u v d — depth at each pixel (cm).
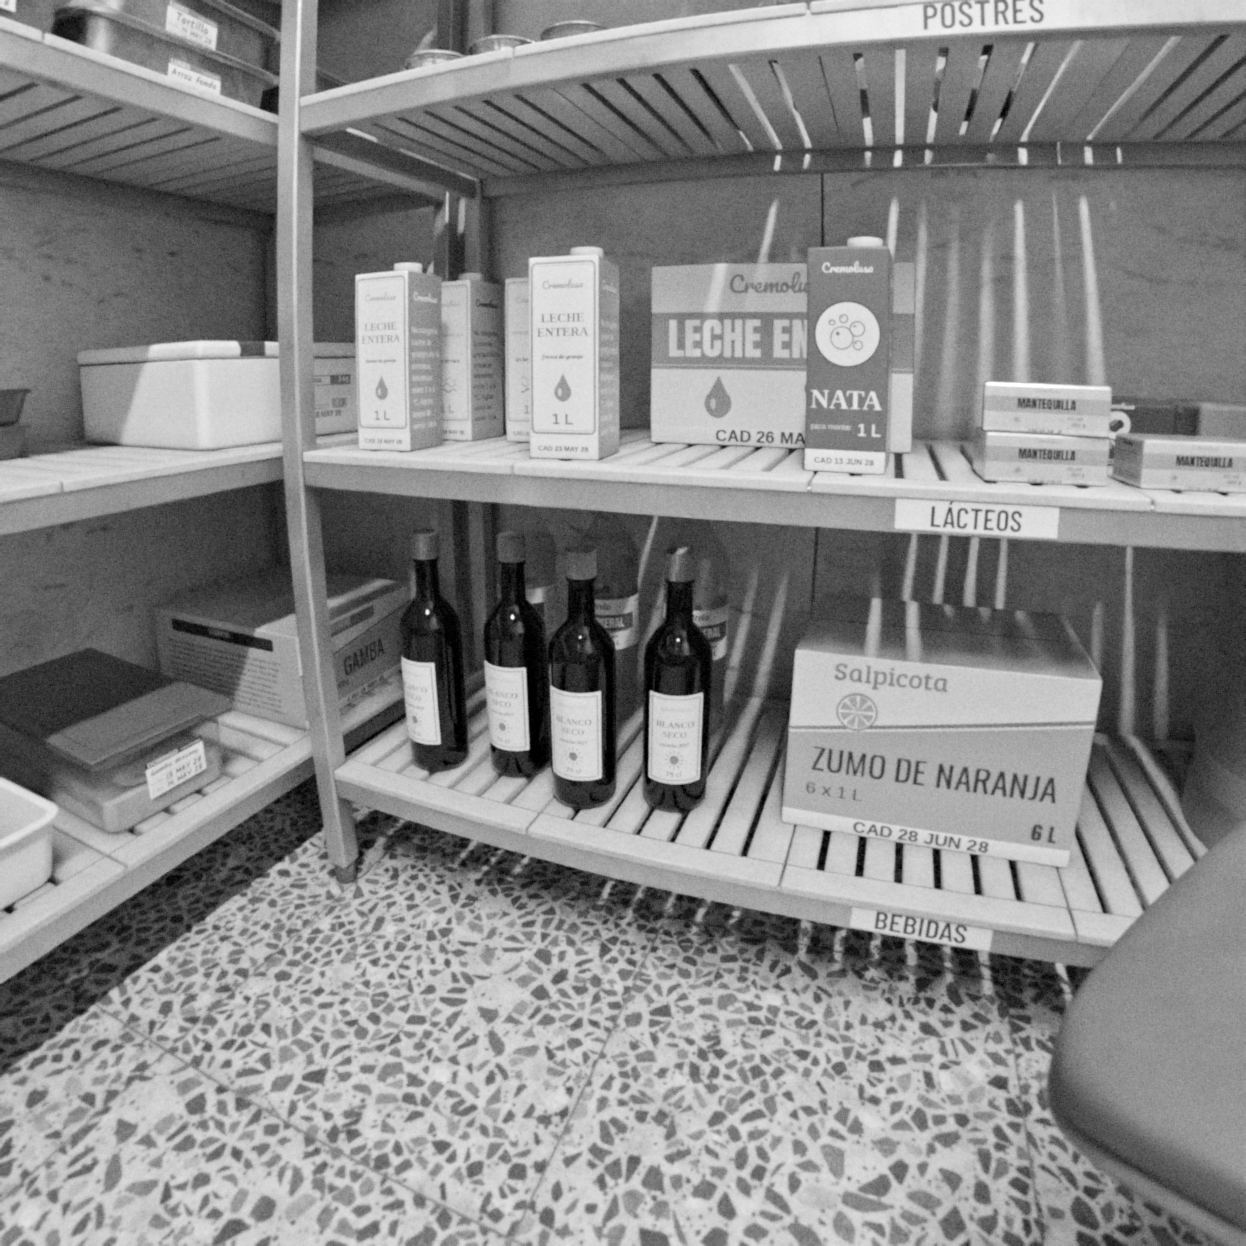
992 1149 51.4
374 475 74.8
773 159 93.2
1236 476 51.1
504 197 109.6
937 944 75.5
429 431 81.3
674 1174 51.1
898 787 69.1
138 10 63.9
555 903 85.0
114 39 62.1
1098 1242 43.6
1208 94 61.2
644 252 106.1
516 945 77.5
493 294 90.3
